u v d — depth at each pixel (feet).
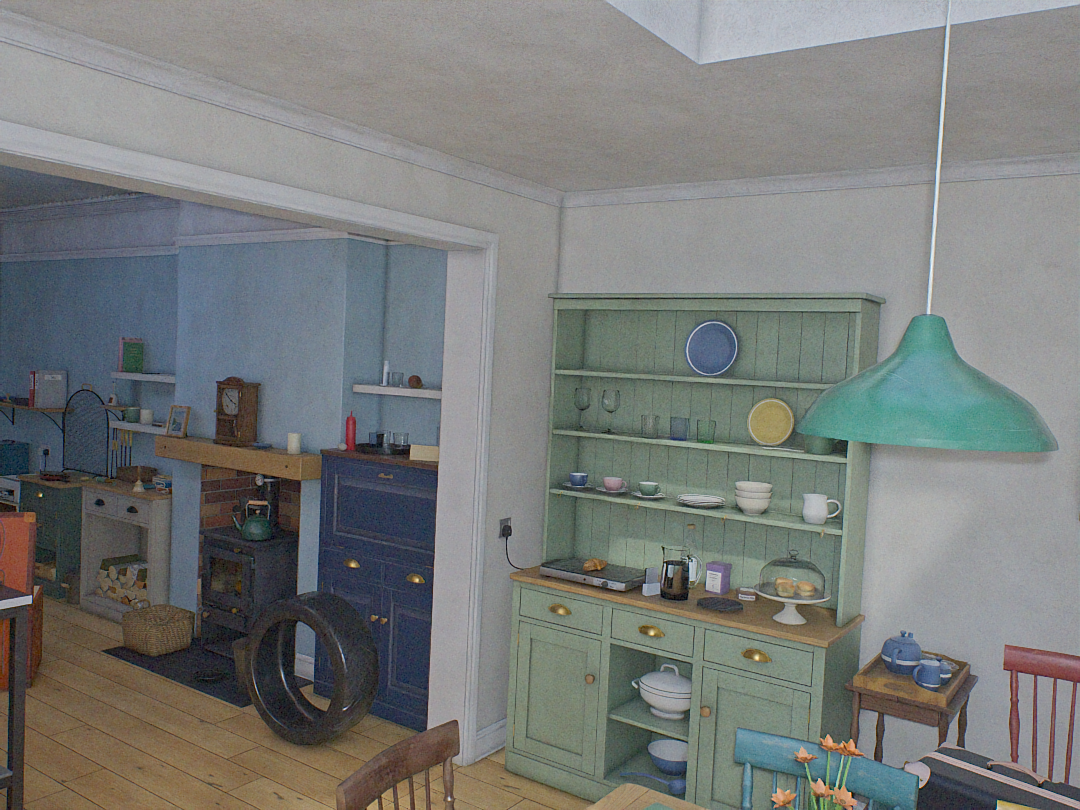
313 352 16.421
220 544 17.369
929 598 11.451
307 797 12.214
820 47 7.396
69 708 14.769
